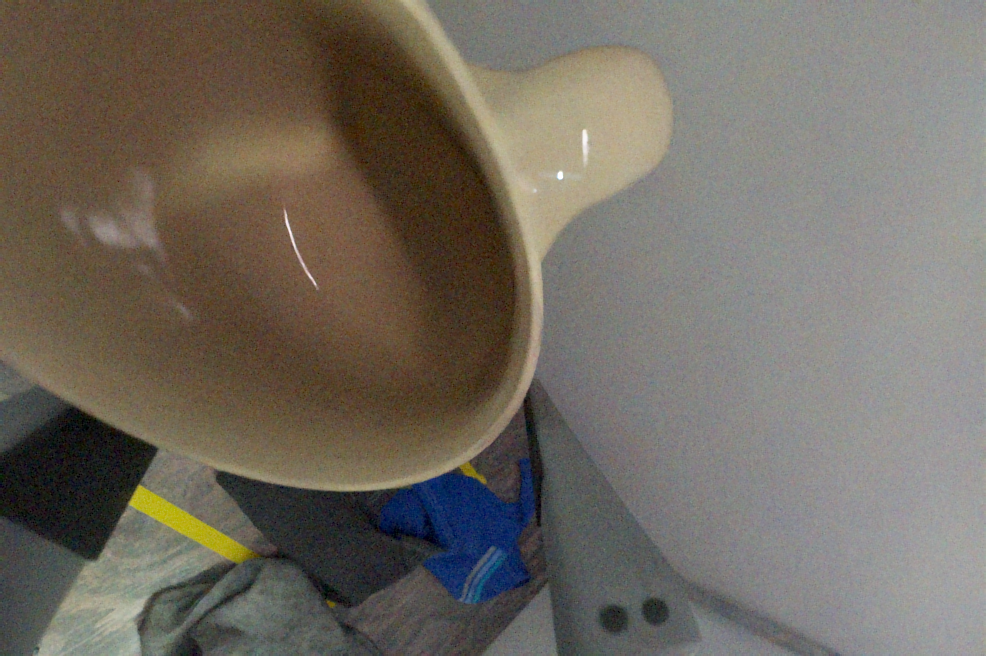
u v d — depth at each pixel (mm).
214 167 93
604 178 64
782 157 189
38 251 58
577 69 55
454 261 130
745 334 264
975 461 231
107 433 65
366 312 131
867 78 156
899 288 196
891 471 269
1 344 52
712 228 230
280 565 341
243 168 98
